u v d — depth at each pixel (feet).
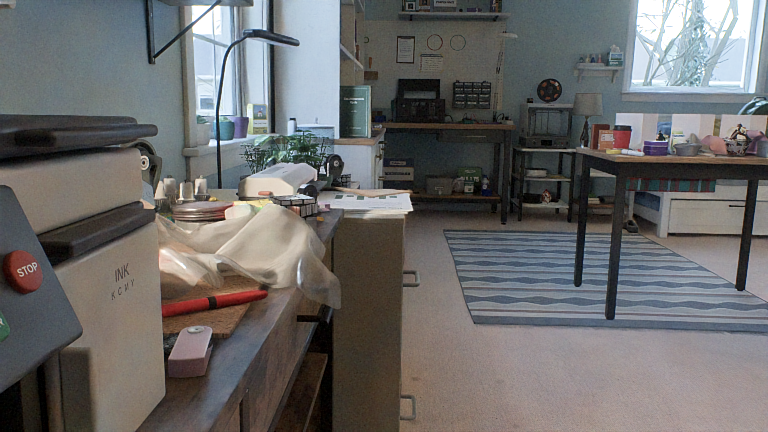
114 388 1.042
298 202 3.014
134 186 1.161
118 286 1.048
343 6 11.075
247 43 8.299
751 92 17.905
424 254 13.044
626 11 17.527
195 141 5.554
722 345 8.195
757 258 13.145
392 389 4.226
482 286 10.686
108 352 1.017
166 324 1.782
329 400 4.109
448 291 10.423
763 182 14.937
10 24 3.013
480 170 17.875
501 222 16.889
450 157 18.480
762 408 6.464
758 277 11.623
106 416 1.016
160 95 4.869
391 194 4.899
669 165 8.638
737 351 7.997
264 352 1.716
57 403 0.874
